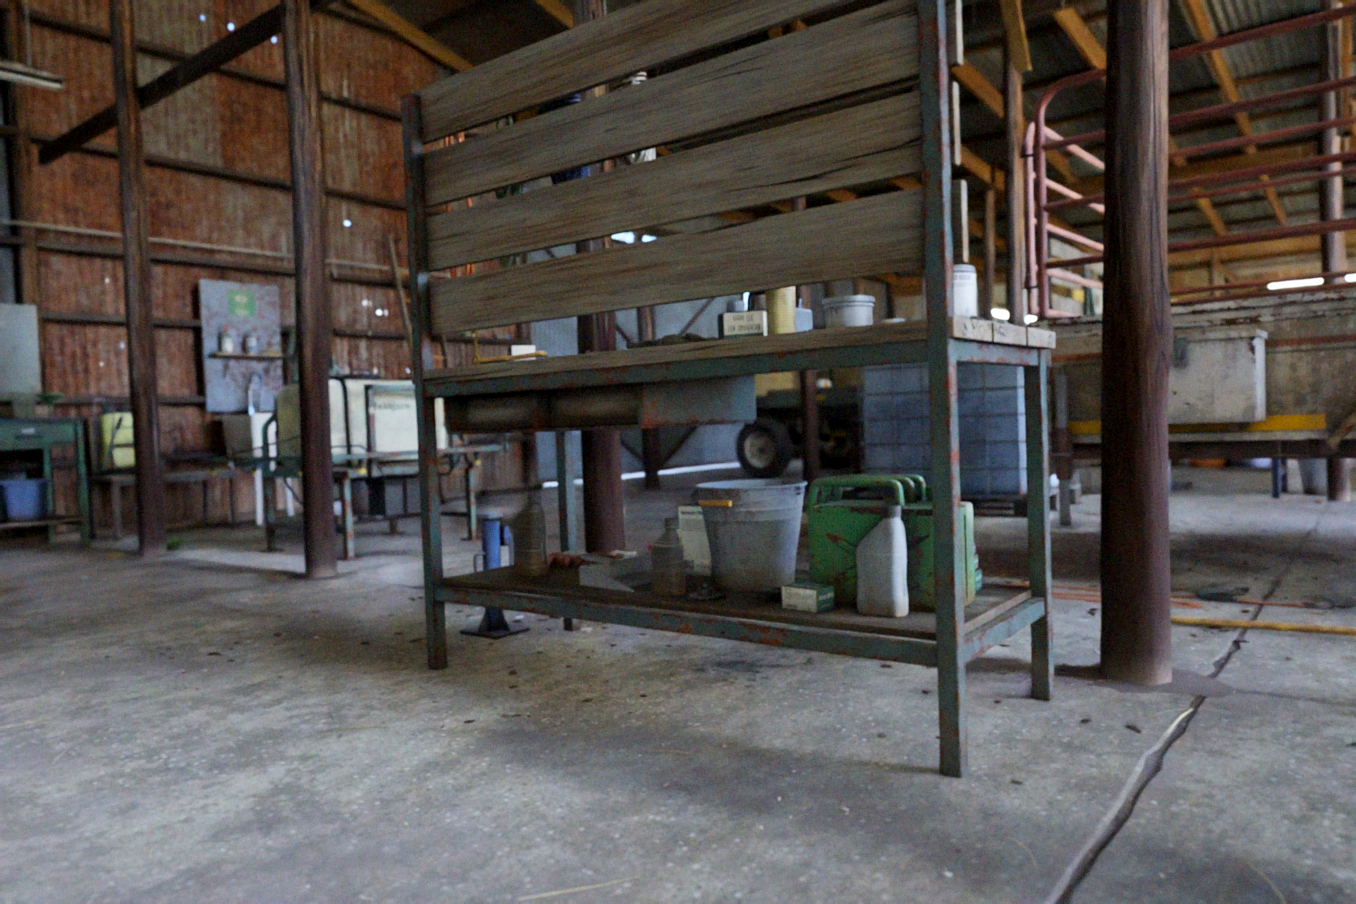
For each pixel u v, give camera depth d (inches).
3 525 230.20
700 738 79.40
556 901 53.16
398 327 359.15
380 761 76.91
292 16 172.59
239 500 309.47
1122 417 90.07
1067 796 64.67
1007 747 74.45
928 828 60.57
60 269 268.78
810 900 52.16
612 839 60.79
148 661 115.12
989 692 89.05
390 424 217.80
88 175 274.99
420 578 171.49
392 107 358.47
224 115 307.03
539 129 93.31
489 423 105.02
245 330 305.13
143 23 287.45
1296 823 59.21
